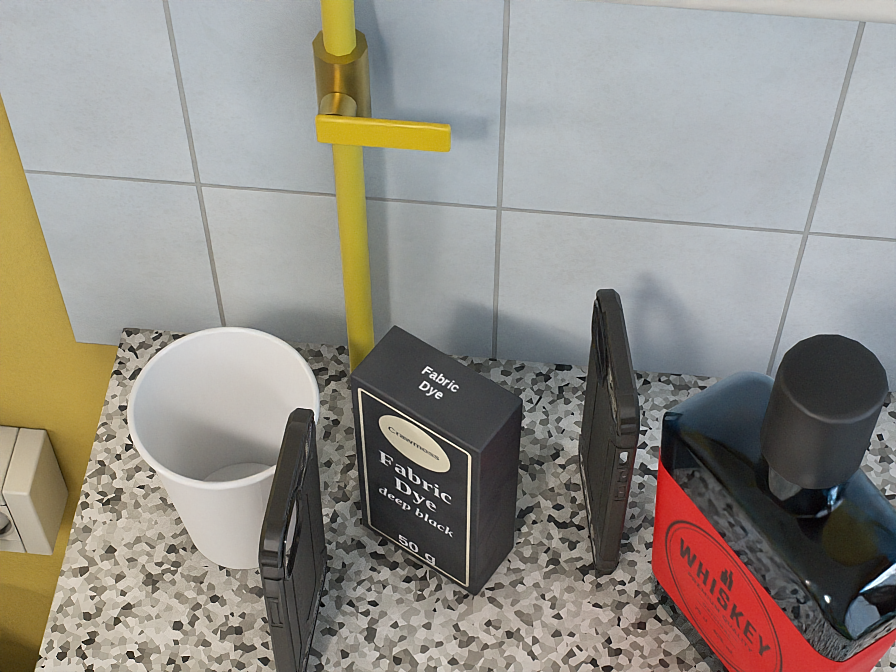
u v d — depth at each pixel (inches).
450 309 36.26
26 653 54.01
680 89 30.23
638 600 34.20
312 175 33.16
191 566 34.63
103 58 31.09
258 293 36.50
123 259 36.00
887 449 36.23
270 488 31.65
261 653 33.53
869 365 26.43
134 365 37.46
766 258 33.81
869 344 35.76
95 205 34.61
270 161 32.95
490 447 30.10
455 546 33.08
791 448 26.85
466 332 36.88
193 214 34.52
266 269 35.78
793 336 35.80
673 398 36.97
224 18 29.95
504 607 34.11
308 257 35.29
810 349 26.60
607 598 34.22
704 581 31.50
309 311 36.84
